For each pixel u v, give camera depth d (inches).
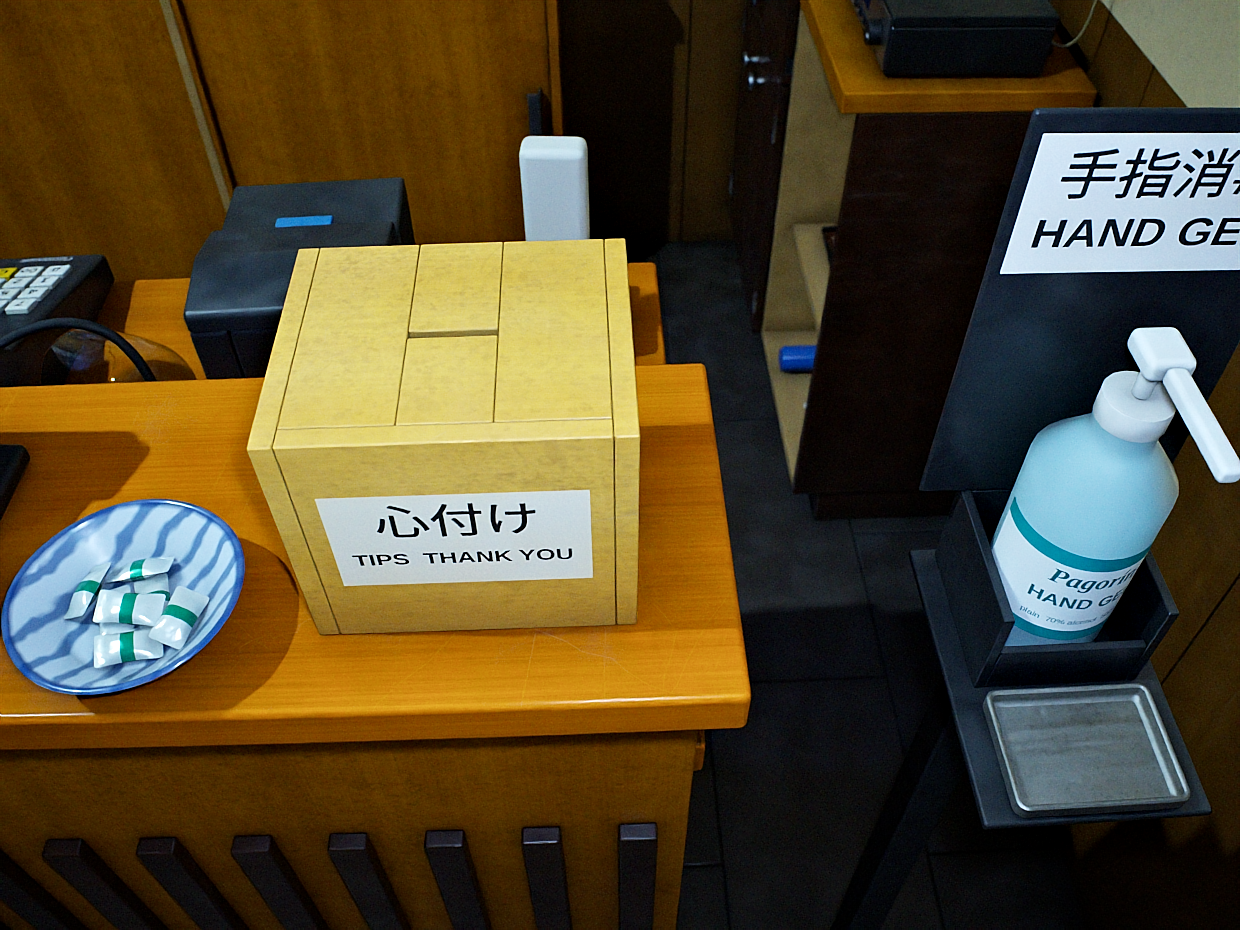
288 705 18.60
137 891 28.96
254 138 78.25
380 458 16.02
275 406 16.33
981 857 59.94
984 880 59.04
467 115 77.69
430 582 18.42
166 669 17.68
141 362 26.52
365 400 16.40
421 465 16.17
